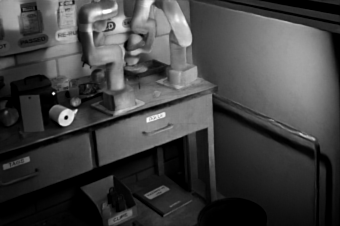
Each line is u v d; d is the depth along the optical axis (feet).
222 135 9.718
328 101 7.355
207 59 9.669
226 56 9.162
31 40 8.189
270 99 8.389
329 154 7.527
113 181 9.383
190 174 10.188
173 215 8.768
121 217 8.576
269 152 8.658
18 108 7.355
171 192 9.396
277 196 8.696
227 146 9.648
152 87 8.200
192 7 9.766
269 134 8.572
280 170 8.507
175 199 9.166
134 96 7.341
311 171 7.904
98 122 6.925
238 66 8.929
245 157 9.243
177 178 10.549
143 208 9.002
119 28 9.173
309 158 7.888
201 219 8.105
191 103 7.938
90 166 6.982
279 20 7.392
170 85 8.151
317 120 7.602
